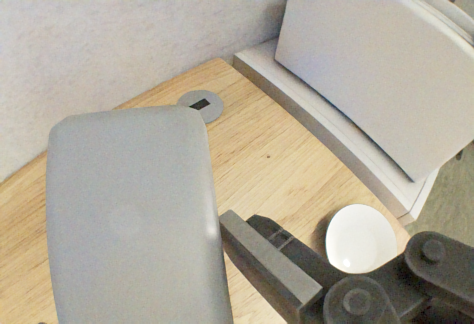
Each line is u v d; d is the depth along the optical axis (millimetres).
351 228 276
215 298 50
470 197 1101
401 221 330
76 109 328
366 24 258
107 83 335
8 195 285
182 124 59
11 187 292
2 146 267
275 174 321
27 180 300
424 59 217
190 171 56
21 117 265
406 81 256
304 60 389
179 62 402
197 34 378
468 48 162
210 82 407
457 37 169
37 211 277
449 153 243
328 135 385
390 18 225
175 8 312
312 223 288
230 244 60
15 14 172
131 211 52
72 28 236
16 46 199
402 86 265
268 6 424
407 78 252
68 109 317
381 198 348
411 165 311
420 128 270
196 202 55
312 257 50
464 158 1267
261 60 462
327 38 324
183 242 52
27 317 205
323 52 347
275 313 233
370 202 303
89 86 316
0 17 161
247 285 249
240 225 61
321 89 396
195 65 433
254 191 308
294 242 56
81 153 53
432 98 233
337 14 284
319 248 271
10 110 245
